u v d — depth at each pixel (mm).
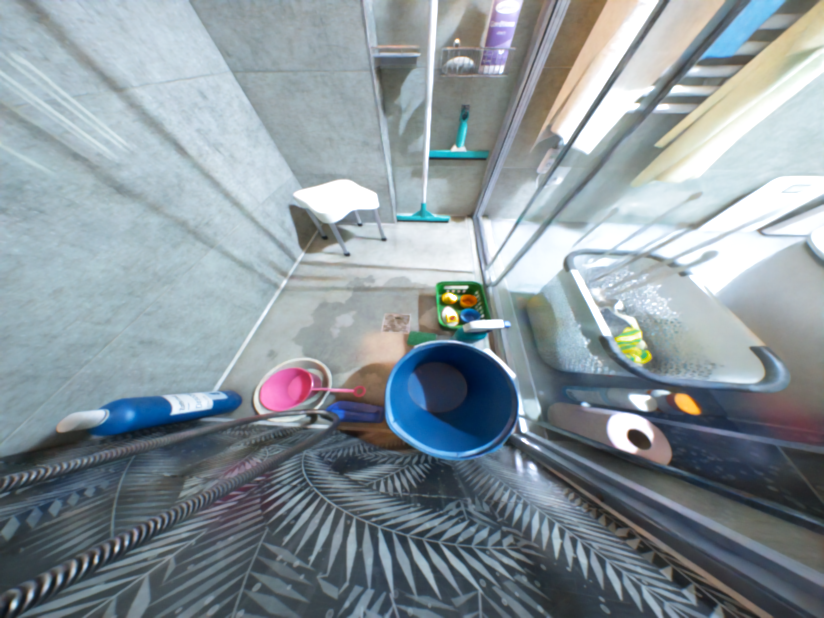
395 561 153
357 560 152
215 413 476
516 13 462
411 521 196
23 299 282
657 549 179
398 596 129
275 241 745
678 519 192
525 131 719
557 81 596
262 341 652
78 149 317
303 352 628
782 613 124
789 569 136
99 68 330
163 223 425
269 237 715
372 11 485
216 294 546
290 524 184
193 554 150
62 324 314
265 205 687
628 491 238
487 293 755
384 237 946
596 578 148
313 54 503
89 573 90
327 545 164
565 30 509
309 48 494
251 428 466
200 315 510
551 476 308
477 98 641
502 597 132
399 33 528
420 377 576
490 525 197
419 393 550
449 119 697
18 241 275
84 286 332
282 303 745
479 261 869
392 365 602
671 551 175
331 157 742
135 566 139
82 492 212
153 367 427
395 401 375
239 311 619
